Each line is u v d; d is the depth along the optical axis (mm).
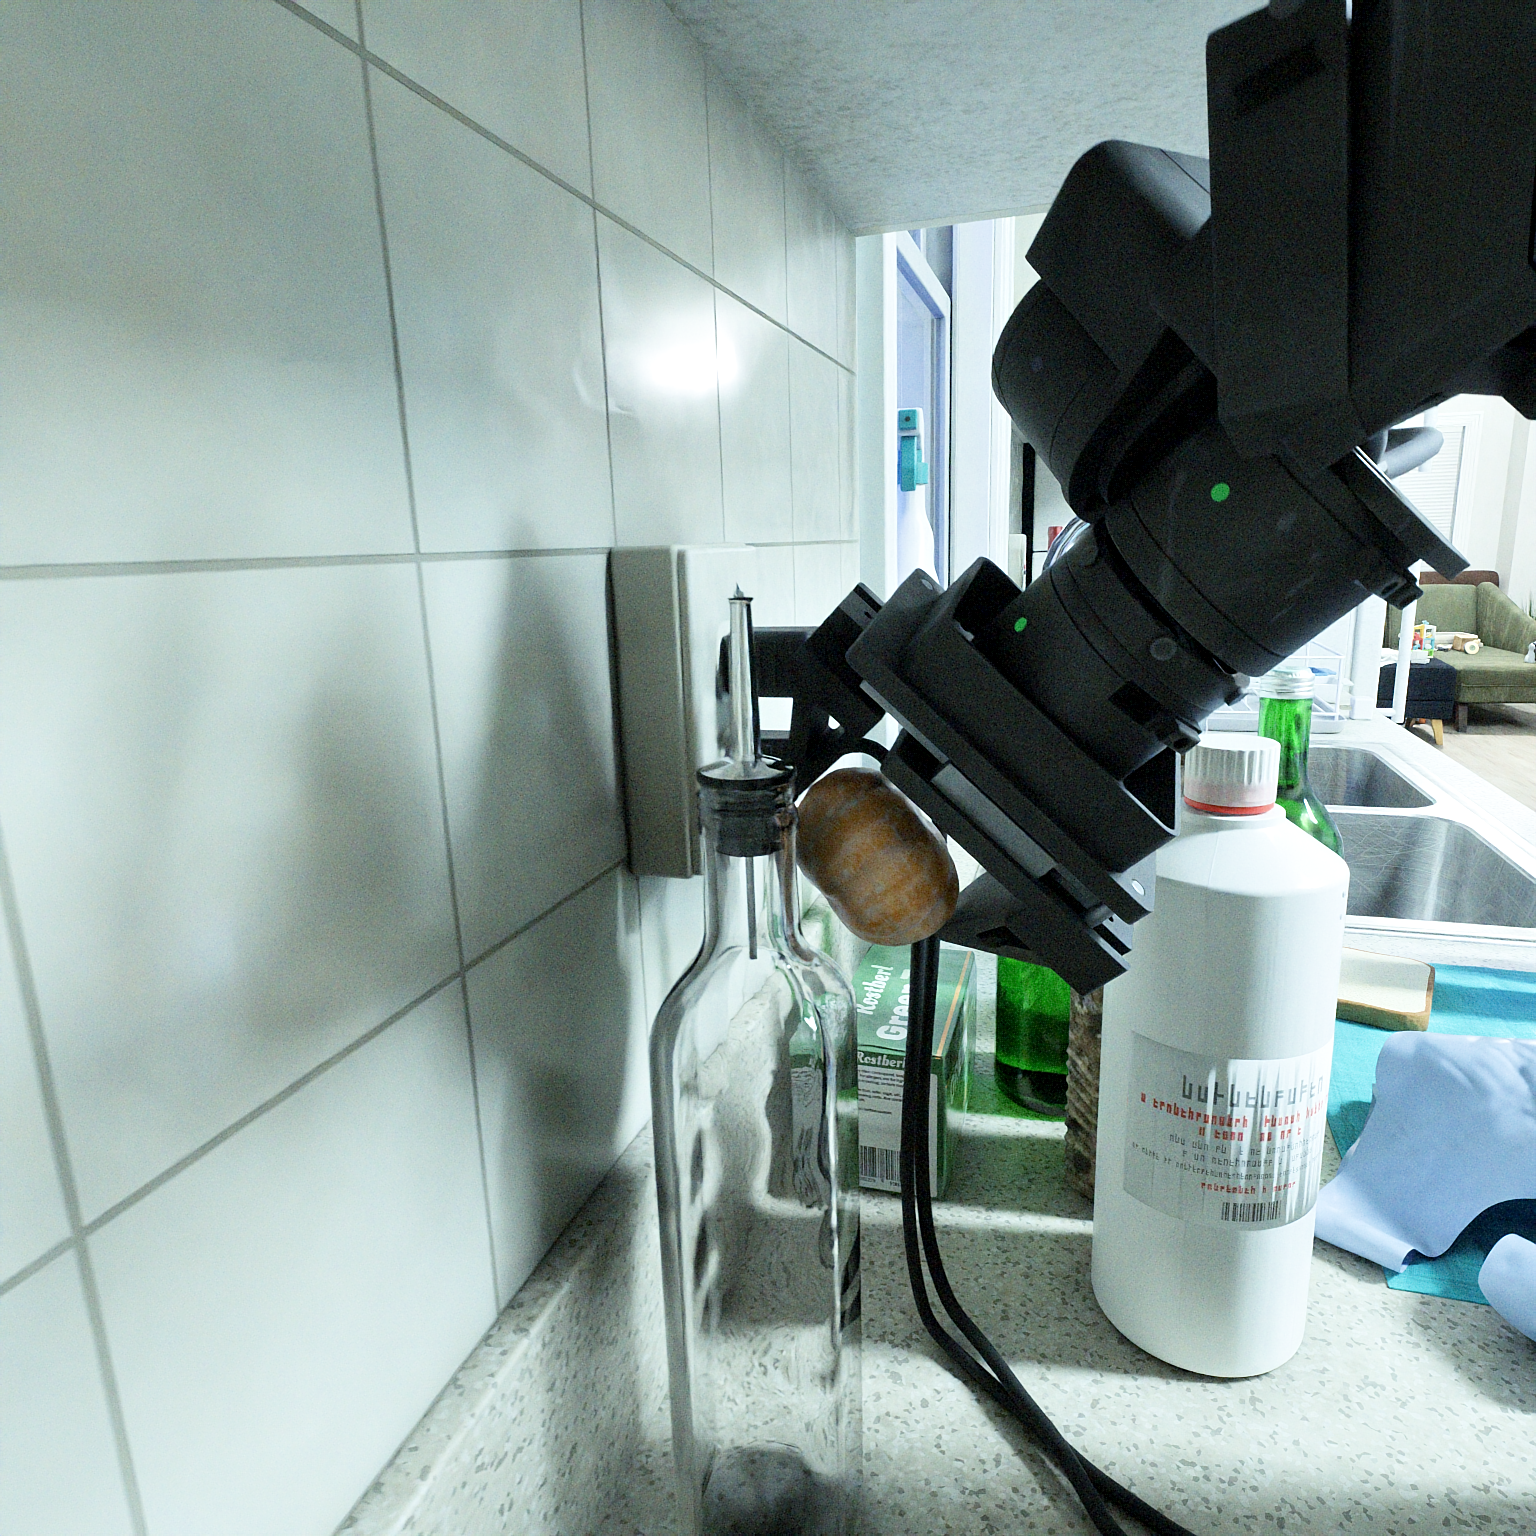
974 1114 562
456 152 251
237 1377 199
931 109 460
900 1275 441
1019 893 272
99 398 164
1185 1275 375
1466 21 155
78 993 164
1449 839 1077
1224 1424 363
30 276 153
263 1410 206
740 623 263
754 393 473
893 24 383
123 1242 174
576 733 320
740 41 392
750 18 375
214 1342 193
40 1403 161
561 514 306
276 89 196
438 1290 261
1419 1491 336
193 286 180
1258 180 180
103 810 167
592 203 318
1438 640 6613
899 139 493
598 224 322
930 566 905
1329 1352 393
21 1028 156
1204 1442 356
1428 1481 339
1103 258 238
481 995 275
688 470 400
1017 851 269
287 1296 211
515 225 277
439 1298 262
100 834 167
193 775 184
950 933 315
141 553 172
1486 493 7546
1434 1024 641
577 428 314
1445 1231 444
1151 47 409
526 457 286
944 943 799
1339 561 217
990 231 1507
